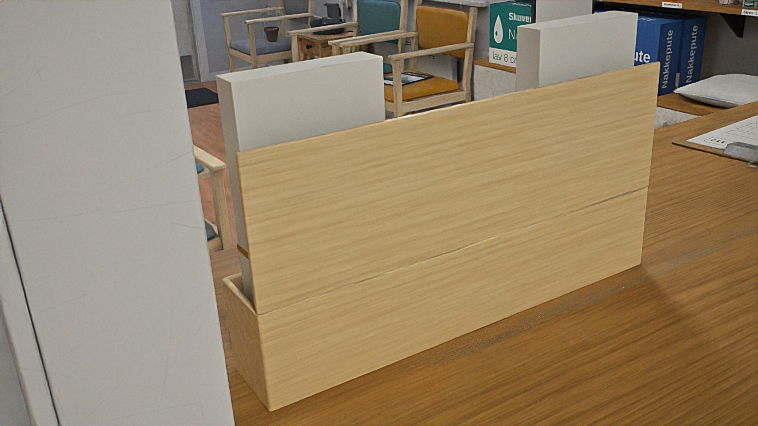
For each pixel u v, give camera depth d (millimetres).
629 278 603
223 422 234
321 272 454
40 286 191
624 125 560
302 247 441
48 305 194
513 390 475
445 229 497
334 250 454
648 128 576
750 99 2497
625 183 581
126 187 195
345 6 5225
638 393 465
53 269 192
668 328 532
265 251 429
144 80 189
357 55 458
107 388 210
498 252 530
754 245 646
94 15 178
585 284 593
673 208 729
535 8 2464
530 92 499
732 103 2553
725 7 2549
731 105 2561
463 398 470
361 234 461
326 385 484
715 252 638
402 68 4496
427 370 499
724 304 558
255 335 452
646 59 2793
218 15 6391
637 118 565
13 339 192
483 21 4059
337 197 443
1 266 185
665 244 657
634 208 597
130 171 194
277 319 448
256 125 421
